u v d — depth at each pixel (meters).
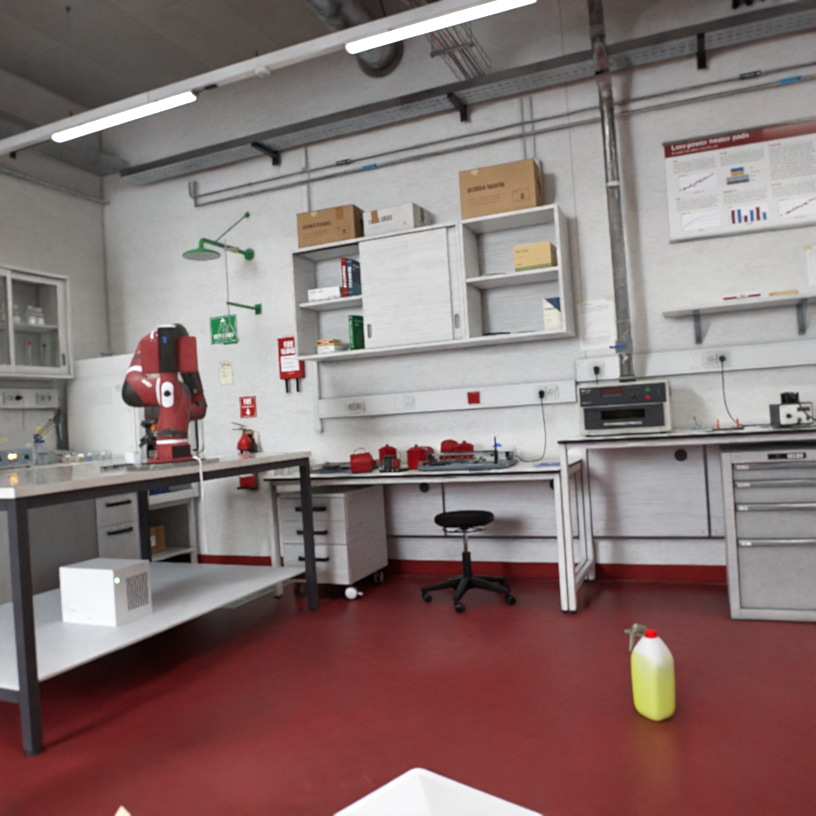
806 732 2.143
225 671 3.060
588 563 4.127
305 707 2.617
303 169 5.054
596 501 4.210
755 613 3.279
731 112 3.969
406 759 2.164
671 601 3.705
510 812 0.816
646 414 3.570
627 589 4.012
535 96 4.409
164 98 4.003
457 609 3.746
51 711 2.695
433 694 2.669
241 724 2.494
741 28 3.706
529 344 4.438
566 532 3.606
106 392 4.973
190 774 2.140
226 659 3.221
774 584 3.268
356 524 4.282
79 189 5.606
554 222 4.345
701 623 3.300
